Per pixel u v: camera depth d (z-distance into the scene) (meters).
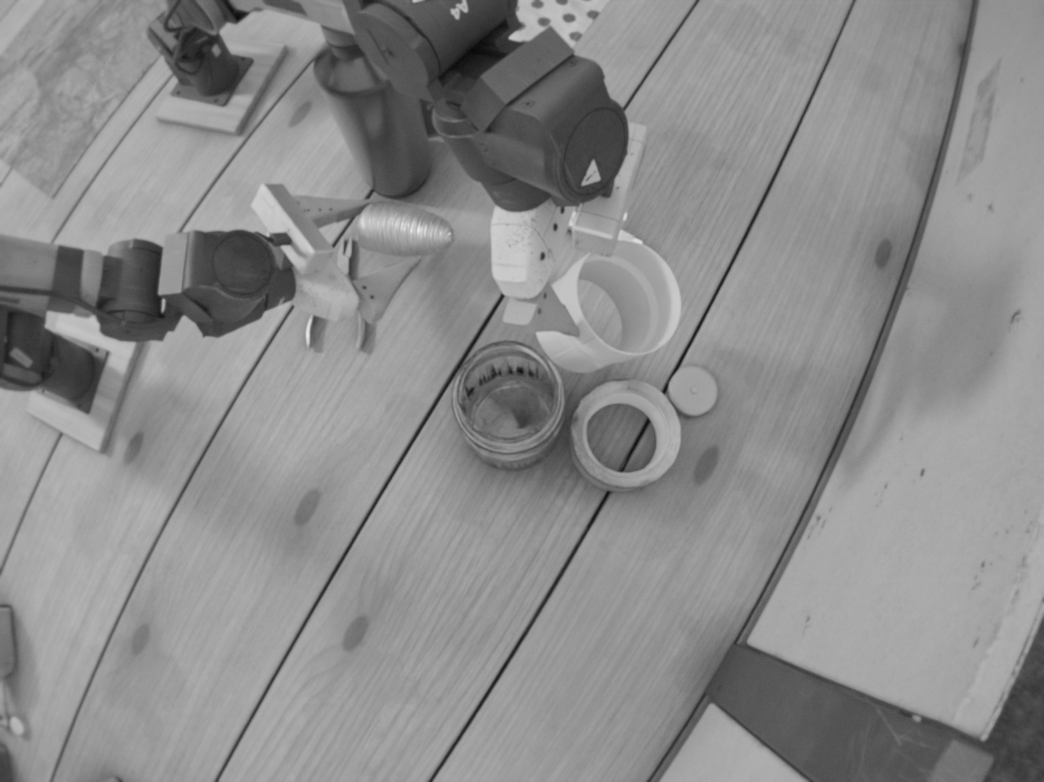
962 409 0.461
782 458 0.706
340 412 0.719
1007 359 0.419
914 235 0.772
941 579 0.373
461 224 0.763
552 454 0.708
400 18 0.303
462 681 0.659
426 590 0.680
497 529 0.693
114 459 0.708
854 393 0.721
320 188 0.776
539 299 0.477
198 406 0.721
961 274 0.578
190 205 0.776
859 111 0.802
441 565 0.685
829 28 0.832
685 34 0.823
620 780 0.635
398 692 0.656
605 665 0.663
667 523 0.694
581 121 0.334
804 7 0.840
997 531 0.336
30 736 0.628
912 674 0.343
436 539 0.691
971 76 0.780
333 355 0.732
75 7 0.870
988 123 0.647
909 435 0.542
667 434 0.663
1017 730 1.400
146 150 0.797
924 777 0.256
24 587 0.672
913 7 0.852
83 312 0.469
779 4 0.840
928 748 0.269
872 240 0.760
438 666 0.663
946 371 0.523
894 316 0.739
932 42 0.836
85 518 0.693
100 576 0.678
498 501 0.699
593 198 0.372
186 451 0.711
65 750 0.627
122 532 0.690
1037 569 0.290
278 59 0.811
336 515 0.696
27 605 0.667
